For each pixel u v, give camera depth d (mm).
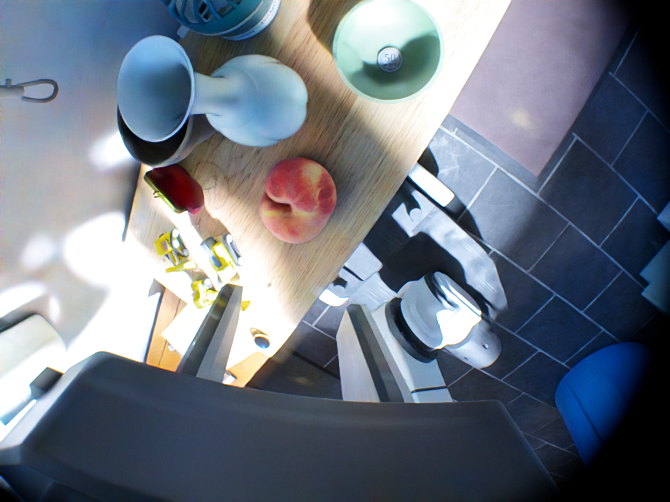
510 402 1064
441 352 1095
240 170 362
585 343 857
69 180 314
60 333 433
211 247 368
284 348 1356
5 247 256
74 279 414
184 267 403
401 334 414
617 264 737
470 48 237
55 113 247
